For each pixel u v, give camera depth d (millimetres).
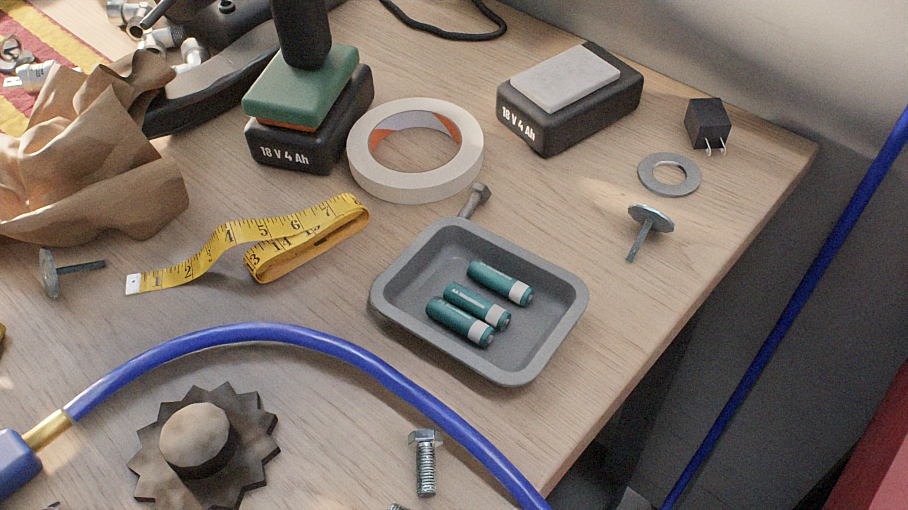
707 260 529
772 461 930
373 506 415
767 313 776
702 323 860
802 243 688
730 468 1006
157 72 564
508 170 595
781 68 595
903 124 526
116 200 514
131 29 722
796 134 617
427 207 569
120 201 516
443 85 671
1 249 548
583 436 443
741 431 936
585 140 617
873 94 557
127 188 517
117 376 455
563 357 477
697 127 594
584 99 590
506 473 406
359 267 530
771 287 749
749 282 767
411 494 419
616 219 557
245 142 624
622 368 471
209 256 513
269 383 468
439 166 572
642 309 501
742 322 811
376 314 503
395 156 608
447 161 576
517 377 440
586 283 517
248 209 571
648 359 480
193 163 607
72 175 522
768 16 576
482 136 595
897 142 536
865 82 555
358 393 463
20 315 508
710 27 617
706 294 534
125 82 535
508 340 483
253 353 483
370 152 585
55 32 733
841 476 571
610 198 572
